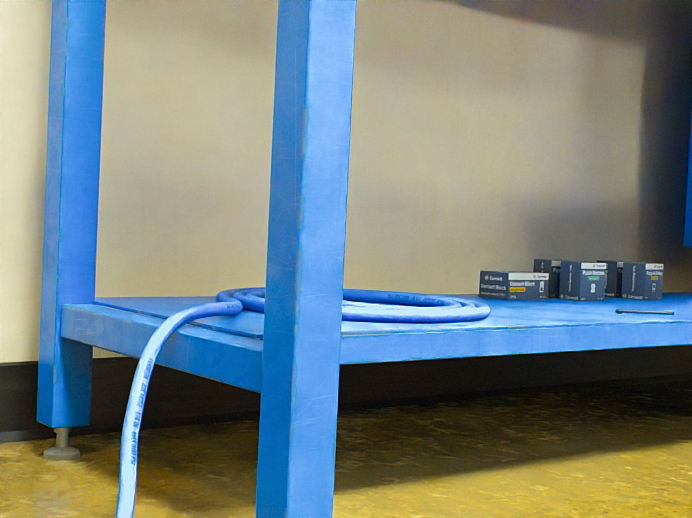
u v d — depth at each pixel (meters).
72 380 1.318
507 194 1.964
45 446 1.390
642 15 2.172
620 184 2.159
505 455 1.466
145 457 1.355
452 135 1.872
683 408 1.930
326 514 0.945
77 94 1.301
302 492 0.927
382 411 1.758
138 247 1.517
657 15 2.201
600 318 1.417
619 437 1.631
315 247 0.921
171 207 1.545
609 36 2.113
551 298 1.770
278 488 0.930
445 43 1.850
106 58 1.472
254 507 1.148
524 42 1.968
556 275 1.775
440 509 1.175
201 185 1.573
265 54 1.628
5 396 1.408
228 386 1.616
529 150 1.992
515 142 1.969
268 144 1.641
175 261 1.554
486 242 1.938
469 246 1.912
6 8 1.384
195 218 1.570
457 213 1.890
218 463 1.341
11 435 1.410
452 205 1.881
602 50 2.102
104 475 1.254
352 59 0.934
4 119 1.390
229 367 1.003
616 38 2.126
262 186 1.638
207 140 1.575
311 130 0.912
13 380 1.413
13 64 1.394
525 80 1.976
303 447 0.925
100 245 1.482
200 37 1.559
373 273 1.781
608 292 1.879
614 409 1.884
